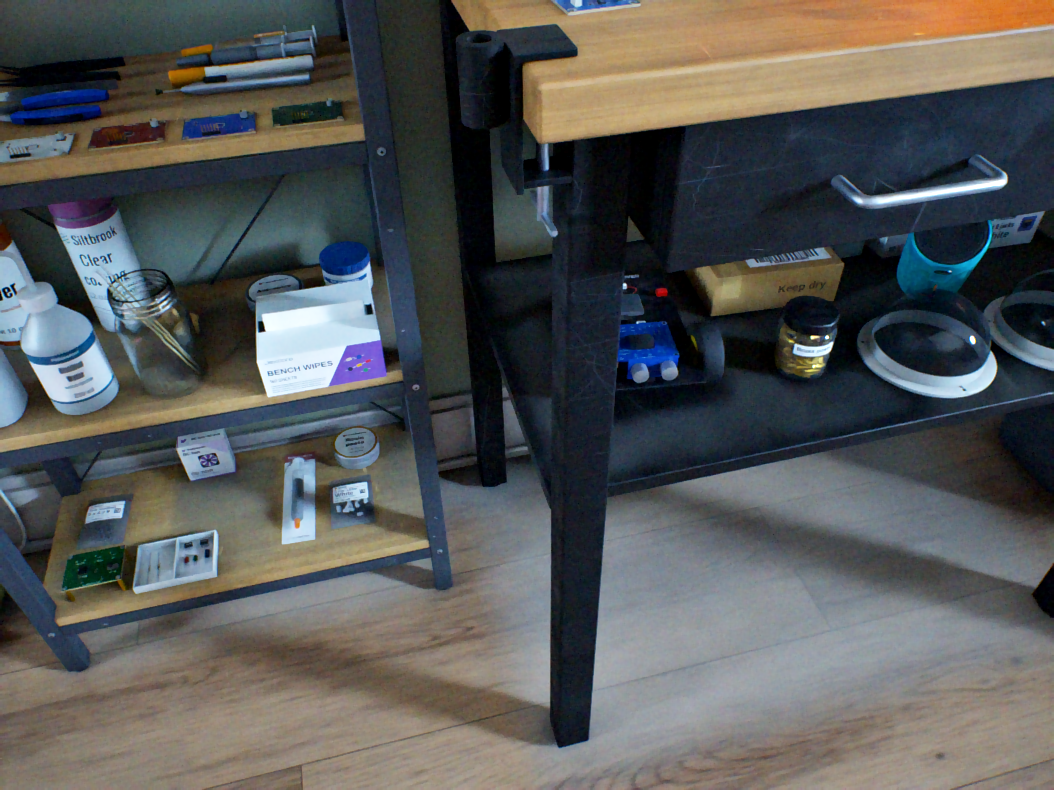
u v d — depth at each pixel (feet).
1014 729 3.302
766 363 2.857
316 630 3.698
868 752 3.244
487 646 3.623
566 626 2.657
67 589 3.315
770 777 3.179
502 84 1.432
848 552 3.964
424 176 3.349
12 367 2.968
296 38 2.733
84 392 2.713
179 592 3.398
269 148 2.279
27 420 2.757
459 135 2.977
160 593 3.396
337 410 4.049
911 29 1.467
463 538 4.070
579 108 1.351
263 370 2.745
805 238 1.709
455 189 3.224
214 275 3.404
